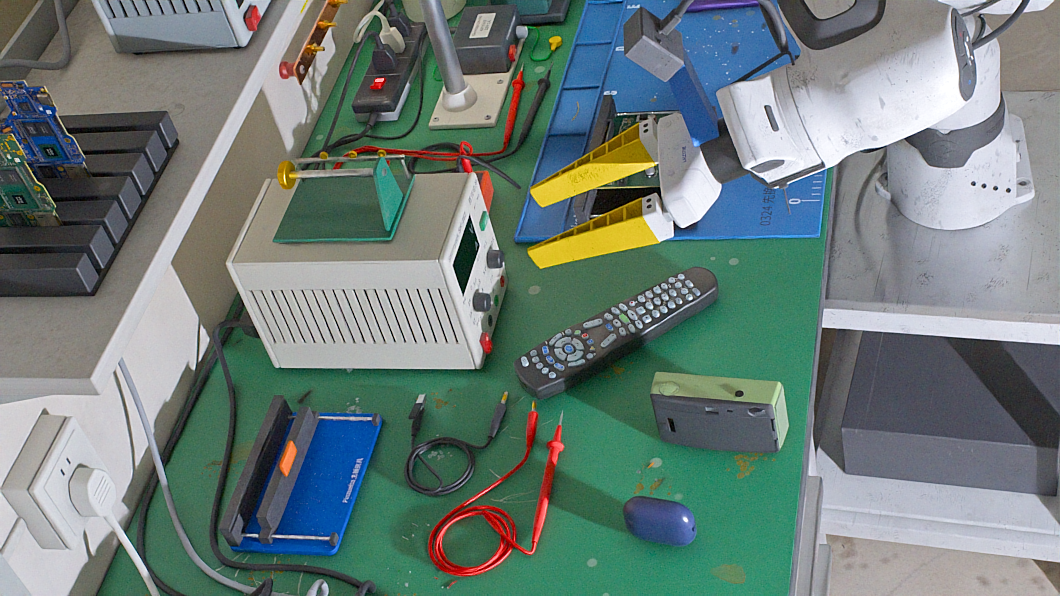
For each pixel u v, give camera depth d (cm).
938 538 206.4
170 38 125.7
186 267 163.2
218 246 169.9
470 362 155.2
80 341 103.7
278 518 146.2
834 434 219.7
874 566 220.3
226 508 150.4
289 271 150.8
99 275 107.5
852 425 207.2
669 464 142.7
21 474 133.1
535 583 136.3
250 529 146.7
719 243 162.7
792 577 131.3
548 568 137.2
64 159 111.4
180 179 114.7
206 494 152.2
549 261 127.5
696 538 136.1
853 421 207.6
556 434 146.7
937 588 215.6
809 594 151.9
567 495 142.6
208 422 159.4
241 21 123.9
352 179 156.0
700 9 192.1
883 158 195.9
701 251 162.3
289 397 159.6
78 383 101.5
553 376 150.3
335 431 153.6
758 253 160.3
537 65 192.7
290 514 147.0
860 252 184.7
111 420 149.2
